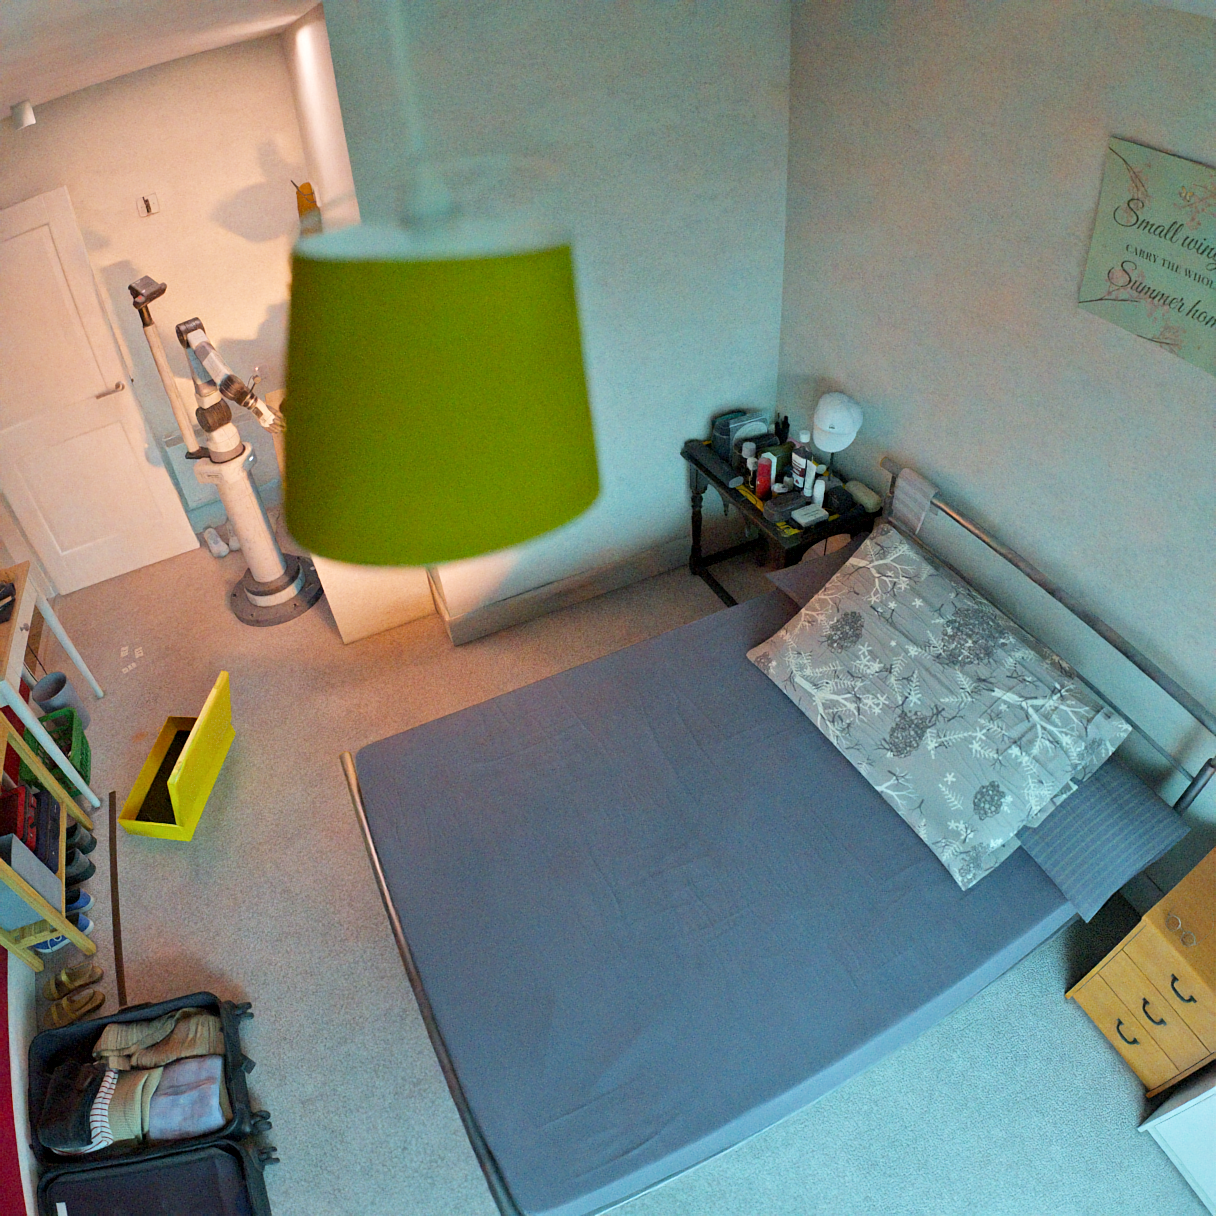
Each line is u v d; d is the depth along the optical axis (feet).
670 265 8.624
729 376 9.992
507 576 10.396
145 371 11.171
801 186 8.334
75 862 7.713
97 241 9.605
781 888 5.875
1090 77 4.584
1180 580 5.649
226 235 10.539
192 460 12.186
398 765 7.001
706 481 10.069
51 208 8.512
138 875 7.991
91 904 7.613
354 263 1.421
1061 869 5.500
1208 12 3.170
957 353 7.222
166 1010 6.477
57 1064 6.142
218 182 9.988
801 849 6.124
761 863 6.059
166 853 8.228
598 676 7.709
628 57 6.870
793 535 8.757
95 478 11.212
